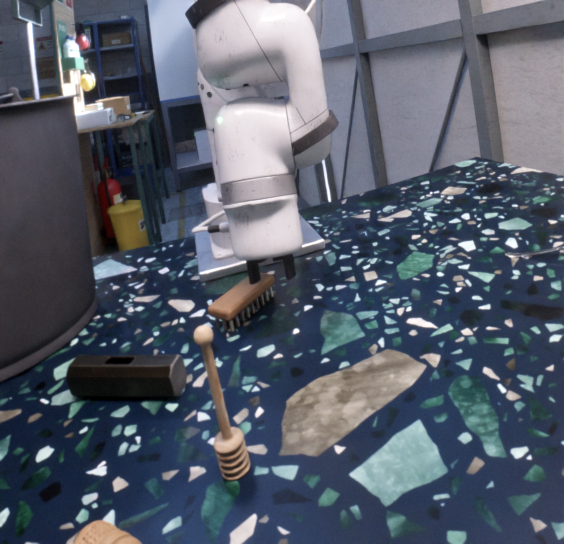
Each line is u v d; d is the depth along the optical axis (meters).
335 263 0.525
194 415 0.280
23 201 0.363
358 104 1.951
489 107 1.059
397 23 1.516
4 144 0.354
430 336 0.349
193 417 0.278
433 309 0.390
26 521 0.191
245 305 0.410
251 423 0.270
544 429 0.228
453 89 1.199
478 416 0.250
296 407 0.283
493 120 1.060
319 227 0.657
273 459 0.236
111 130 4.834
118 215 2.210
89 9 4.869
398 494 0.202
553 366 0.281
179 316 0.428
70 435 0.259
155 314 0.434
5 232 0.342
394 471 0.218
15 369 0.326
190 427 0.268
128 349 0.369
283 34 0.416
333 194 2.441
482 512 0.183
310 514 0.196
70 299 0.395
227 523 0.193
